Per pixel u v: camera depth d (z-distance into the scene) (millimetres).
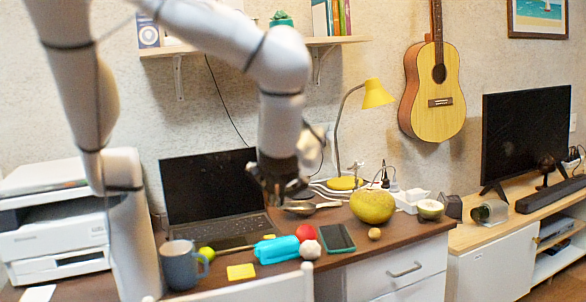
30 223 816
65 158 1142
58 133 1122
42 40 425
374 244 948
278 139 614
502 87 1870
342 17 1257
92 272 874
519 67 1907
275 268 871
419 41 1611
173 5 453
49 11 388
